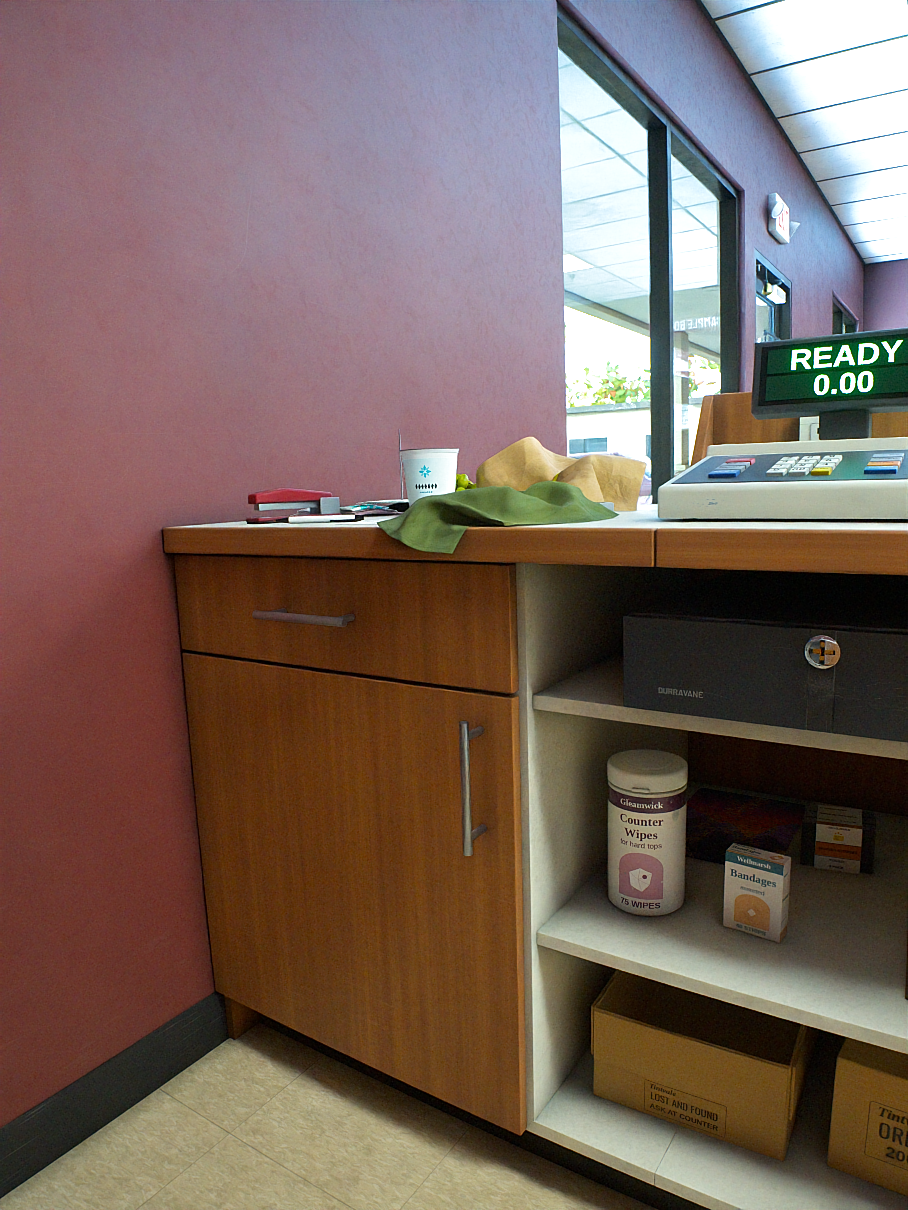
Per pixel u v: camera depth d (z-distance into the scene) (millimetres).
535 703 979
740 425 1353
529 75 2131
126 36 1147
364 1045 1196
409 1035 1140
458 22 1845
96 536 1169
